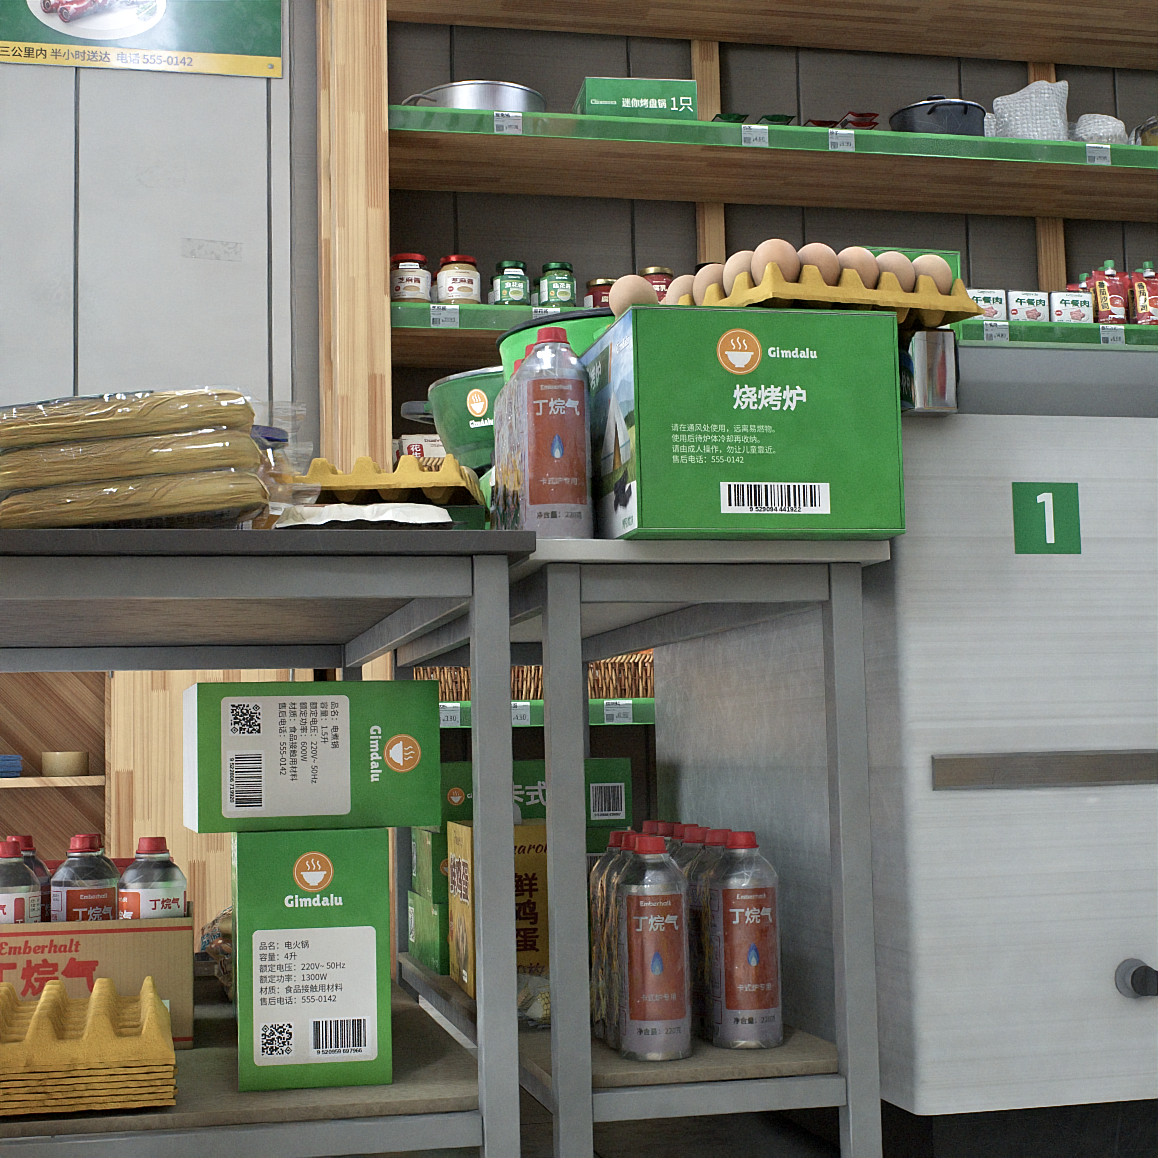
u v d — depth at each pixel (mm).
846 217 4381
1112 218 4465
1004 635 1788
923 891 1745
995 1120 1770
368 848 1632
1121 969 1776
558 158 3925
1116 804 1796
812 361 1644
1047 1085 1753
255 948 1606
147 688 3571
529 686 3652
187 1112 1505
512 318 3707
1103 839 1790
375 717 1675
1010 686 1784
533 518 1679
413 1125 1516
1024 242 4475
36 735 3856
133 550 1488
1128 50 4415
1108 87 4565
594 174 4039
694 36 4275
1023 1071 1750
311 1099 1552
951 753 1765
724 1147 2078
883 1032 1809
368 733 1672
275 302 4071
